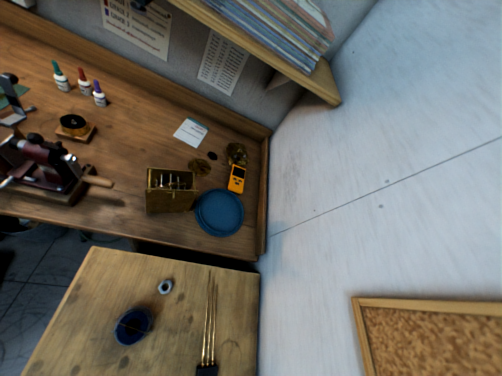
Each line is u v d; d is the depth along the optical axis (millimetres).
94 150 555
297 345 387
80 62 676
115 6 557
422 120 301
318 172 499
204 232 591
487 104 236
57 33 612
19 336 864
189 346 429
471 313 187
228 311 500
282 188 651
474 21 278
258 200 749
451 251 225
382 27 449
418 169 284
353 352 288
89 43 629
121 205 519
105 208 498
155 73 701
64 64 643
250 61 652
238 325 495
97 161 544
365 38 494
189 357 420
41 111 538
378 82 408
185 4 352
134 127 653
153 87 743
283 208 604
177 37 611
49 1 563
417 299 228
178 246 540
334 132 490
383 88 391
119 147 594
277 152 786
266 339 481
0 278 918
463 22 291
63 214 452
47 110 547
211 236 596
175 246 542
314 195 485
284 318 446
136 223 515
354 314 288
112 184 461
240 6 370
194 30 590
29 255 999
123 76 716
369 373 248
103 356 363
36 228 860
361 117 421
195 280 498
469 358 183
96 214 483
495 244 197
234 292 529
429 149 279
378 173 342
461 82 269
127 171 570
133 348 387
